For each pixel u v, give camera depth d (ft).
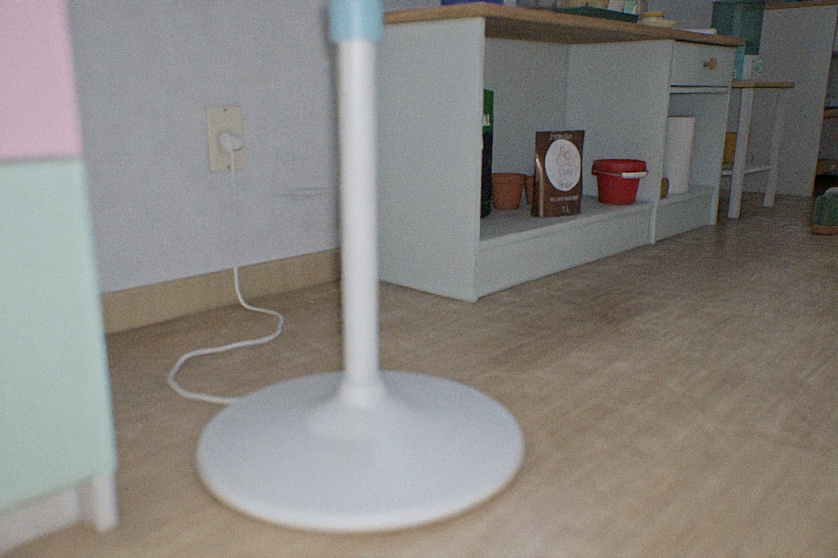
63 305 2.052
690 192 7.254
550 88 6.829
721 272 5.678
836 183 11.234
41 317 2.014
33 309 1.995
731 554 2.216
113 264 4.188
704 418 3.133
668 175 7.120
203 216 4.557
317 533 2.307
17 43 1.859
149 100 4.181
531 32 5.554
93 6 3.876
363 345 2.715
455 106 4.633
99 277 4.142
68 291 2.055
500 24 4.904
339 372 3.410
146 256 4.326
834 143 10.866
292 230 5.084
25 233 1.948
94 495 2.284
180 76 4.293
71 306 2.068
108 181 4.087
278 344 4.026
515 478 2.637
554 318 4.507
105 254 4.144
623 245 6.387
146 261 4.331
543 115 6.821
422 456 2.565
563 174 5.807
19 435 2.026
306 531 2.317
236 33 4.512
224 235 4.691
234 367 3.689
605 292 5.099
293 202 5.050
